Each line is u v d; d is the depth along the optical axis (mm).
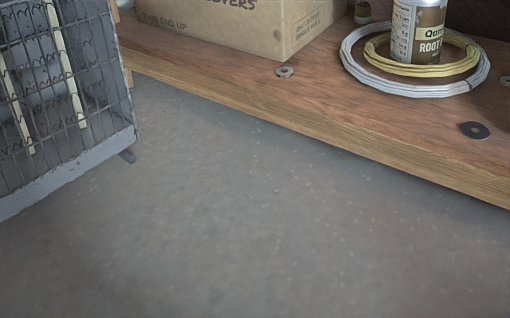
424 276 419
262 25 548
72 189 510
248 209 489
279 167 551
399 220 480
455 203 504
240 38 575
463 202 506
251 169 547
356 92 498
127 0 807
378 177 539
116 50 508
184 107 666
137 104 671
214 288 403
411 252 443
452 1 648
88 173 534
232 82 536
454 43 589
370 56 555
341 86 509
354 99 485
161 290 400
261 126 628
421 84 518
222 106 671
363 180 534
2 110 546
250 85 522
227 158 564
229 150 579
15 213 450
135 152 571
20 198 451
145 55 604
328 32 647
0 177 461
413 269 426
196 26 605
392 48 538
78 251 435
